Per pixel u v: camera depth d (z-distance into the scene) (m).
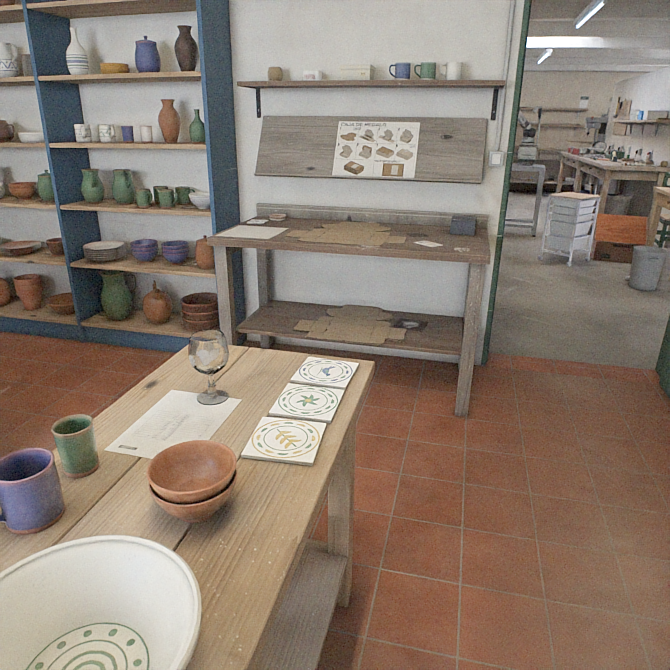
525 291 4.381
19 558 0.701
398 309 3.036
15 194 3.118
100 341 3.272
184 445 0.819
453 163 2.554
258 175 2.768
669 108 5.904
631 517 1.865
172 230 3.203
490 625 1.458
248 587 0.665
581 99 10.056
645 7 4.857
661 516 1.868
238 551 0.721
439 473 2.101
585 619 1.474
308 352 3.187
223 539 0.742
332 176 2.663
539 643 1.405
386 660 1.360
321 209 2.908
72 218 3.076
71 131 2.991
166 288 3.366
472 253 2.205
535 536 1.779
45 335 3.367
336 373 1.218
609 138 8.433
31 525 0.736
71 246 3.093
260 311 2.979
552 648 1.391
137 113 2.984
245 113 2.837
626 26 5.826
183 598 0.563
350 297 3.081
